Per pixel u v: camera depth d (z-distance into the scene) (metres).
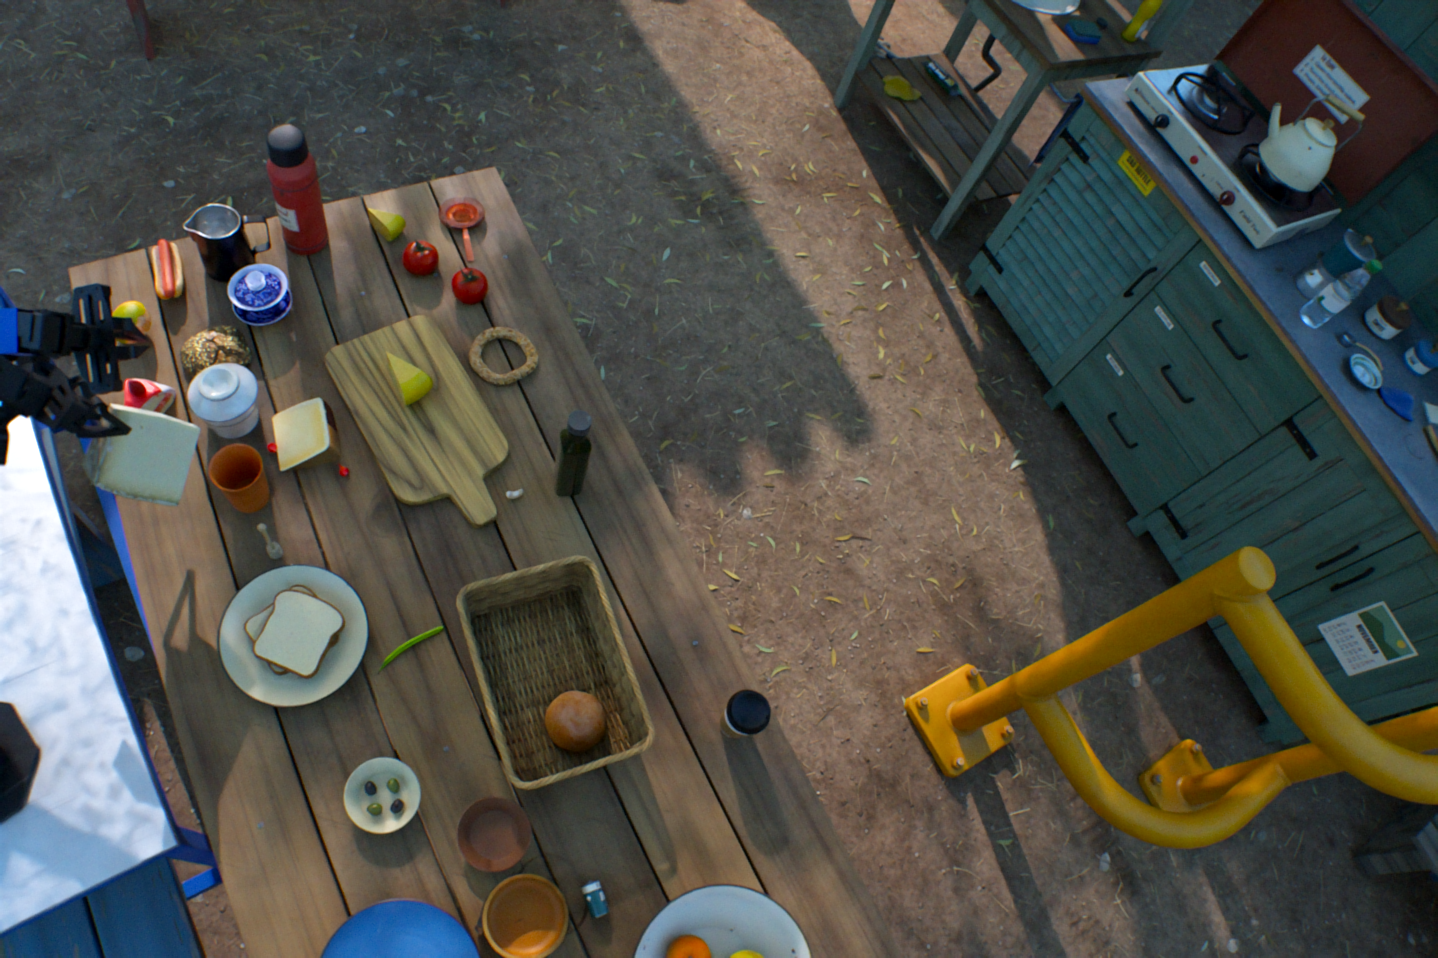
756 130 3.121
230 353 1.430
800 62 3.368
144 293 1.474
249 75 2.731
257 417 1.406
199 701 1.206
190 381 1.422
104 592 1.929
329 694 1.236
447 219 1.680
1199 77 2.259
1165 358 2.343
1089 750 1.880
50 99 2.515
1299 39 2.138
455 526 1.419
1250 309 2.069
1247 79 2.290
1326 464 2.019
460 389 1.512
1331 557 2.070
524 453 1.505
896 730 2.226
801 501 2.467
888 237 3.019
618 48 3.167
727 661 1.421
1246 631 1.363
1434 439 1.922
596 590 1.336
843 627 2.324
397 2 3.037
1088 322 2.559
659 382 2.539
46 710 1.195
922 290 2.941
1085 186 2.398
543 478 1.493
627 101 3.042
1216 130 2.151
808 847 1.314
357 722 1.248
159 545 1.291
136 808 1.169
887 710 2.245
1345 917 2.254
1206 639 2.571
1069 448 2.781
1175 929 2.139
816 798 1.351
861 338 2.784
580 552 1.448
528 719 1.304
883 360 2.763
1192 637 2.563
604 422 1.568
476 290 1.580
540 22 3.145
